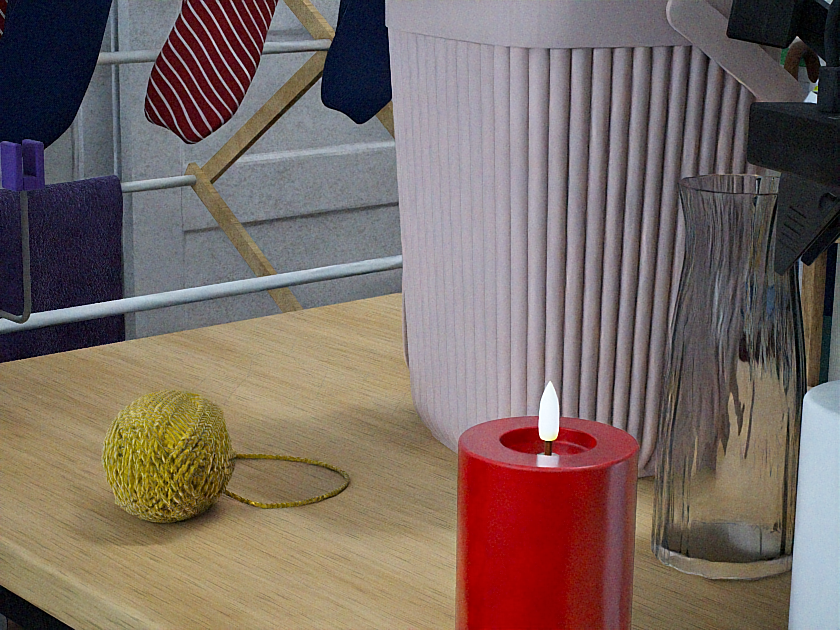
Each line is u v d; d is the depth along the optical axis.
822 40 0.904
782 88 1.061
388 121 1.976
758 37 0.864
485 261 1.059
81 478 1.108
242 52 1.688
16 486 1.091
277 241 3.520
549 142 1.019
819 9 0.900
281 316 1.524
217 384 1.317
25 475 1.112
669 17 1.010
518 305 1.048
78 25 1.581
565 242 1.038
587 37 1.002
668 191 1.052
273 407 1.262
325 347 1.425
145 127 3.264
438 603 0.923
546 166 1.022
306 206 3.537
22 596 0.995
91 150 3.355
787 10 0.857
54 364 1.366
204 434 1.013
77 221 2.157
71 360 1.378
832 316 2.722
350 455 1.158
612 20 1.005
